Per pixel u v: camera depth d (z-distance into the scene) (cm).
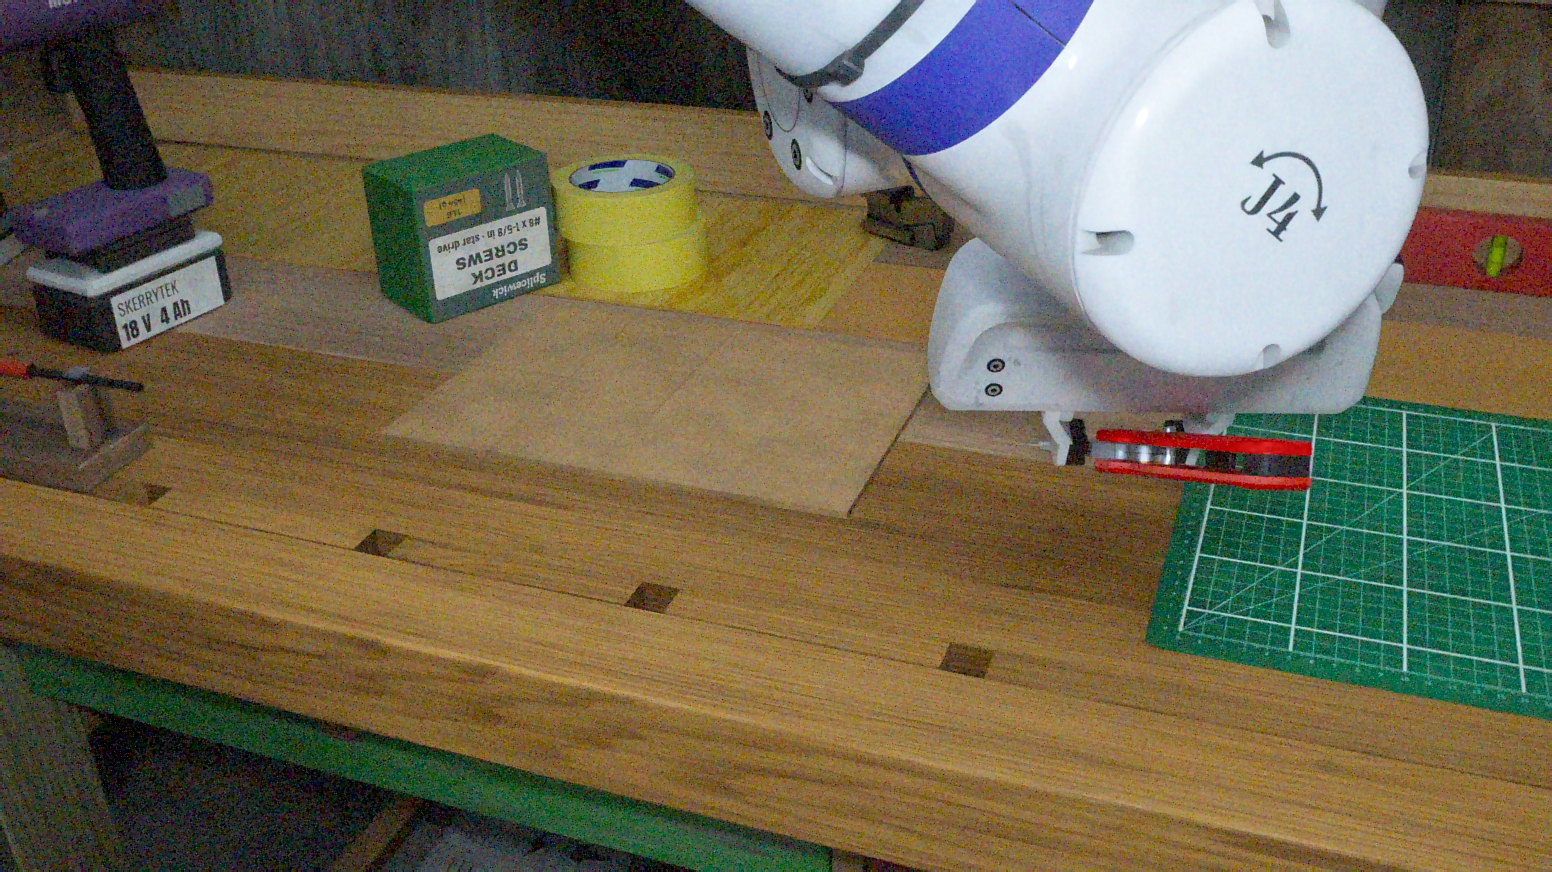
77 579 77.1
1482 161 110.3
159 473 85.6
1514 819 57.4
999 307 62.4
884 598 72.4
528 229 106.6
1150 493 80.7
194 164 140.0
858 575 74.3
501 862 147.9
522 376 95.1
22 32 91.0
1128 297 35.1
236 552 77.7
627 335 100.5
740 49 127.8
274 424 90.9
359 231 121.7
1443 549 74.5
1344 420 87.2
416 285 103.7
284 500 82.5
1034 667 67.2
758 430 87.6
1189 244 34.8
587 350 98.4
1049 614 70.8
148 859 180.2
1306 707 64.0
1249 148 34.1
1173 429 69.5
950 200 42.7
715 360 96.5
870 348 97.5
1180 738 62.4
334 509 81.4
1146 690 65.4
